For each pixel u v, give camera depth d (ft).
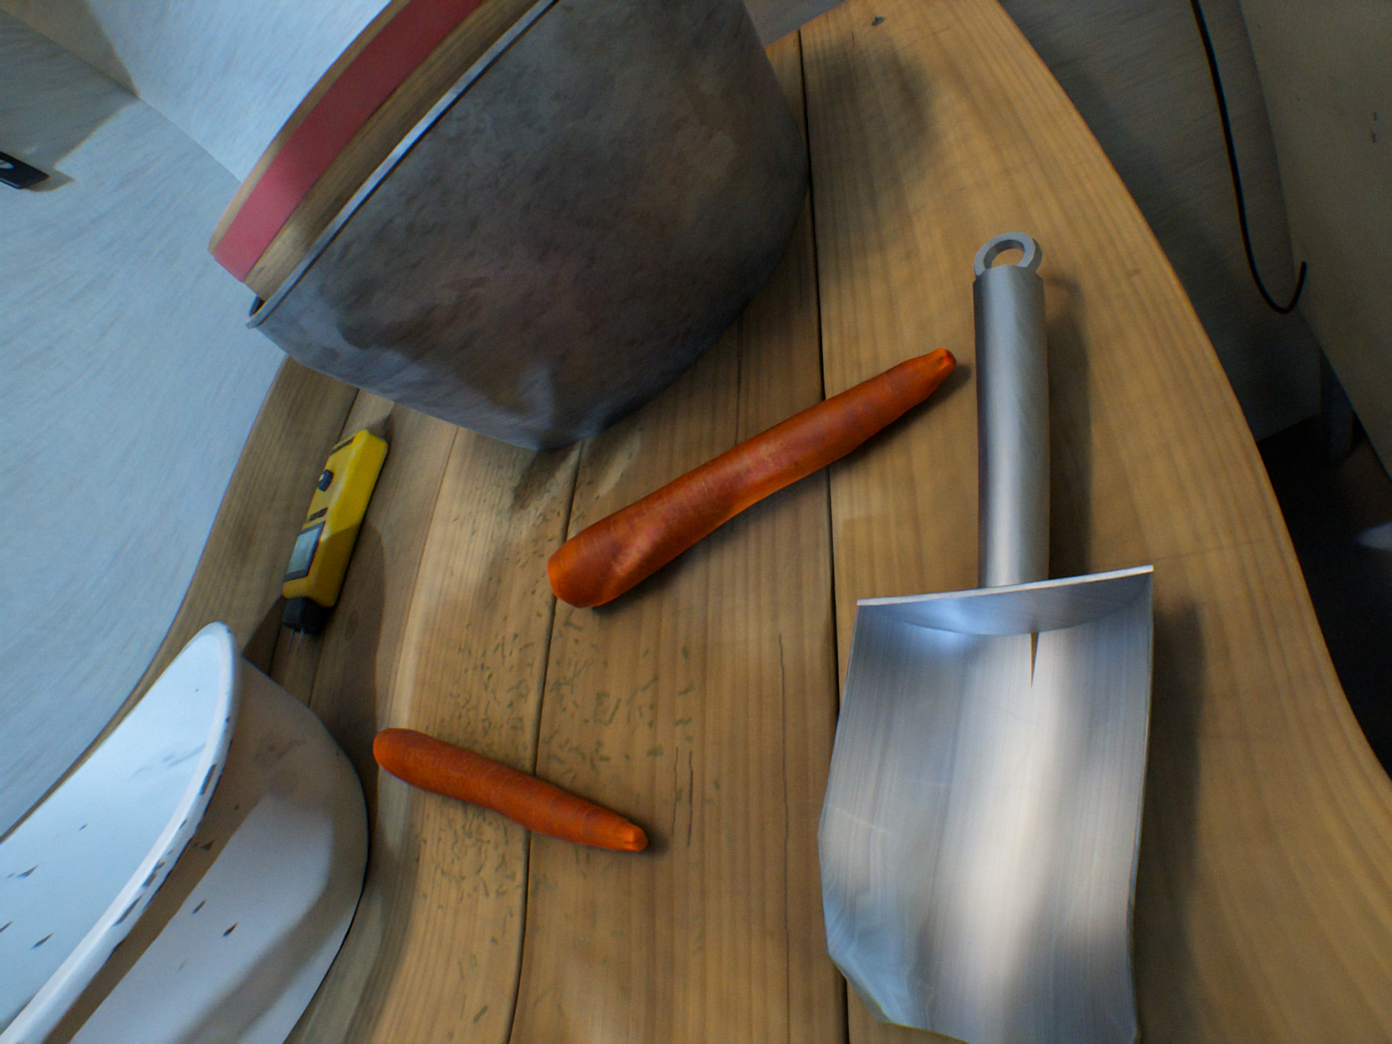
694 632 0.834
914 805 0.537
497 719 0.934
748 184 1.066
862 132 1.250
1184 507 0.583
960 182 1.018
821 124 1.352
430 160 0.743
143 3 1.579
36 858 0.991
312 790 0.852
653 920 0.618
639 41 0.827
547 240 0.871
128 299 1.586
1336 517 2.674
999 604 0.560
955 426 0.789
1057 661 0.574
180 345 1.701
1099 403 0.697
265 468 1.796
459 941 0.719
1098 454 0.667
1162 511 0.594
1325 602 2.512
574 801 0.712
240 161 1.991
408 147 0.716
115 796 1.039
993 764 0.548
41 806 1.002
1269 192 2.100
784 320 1.071
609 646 0.898
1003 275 0.704
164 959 0.651
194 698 1.093
